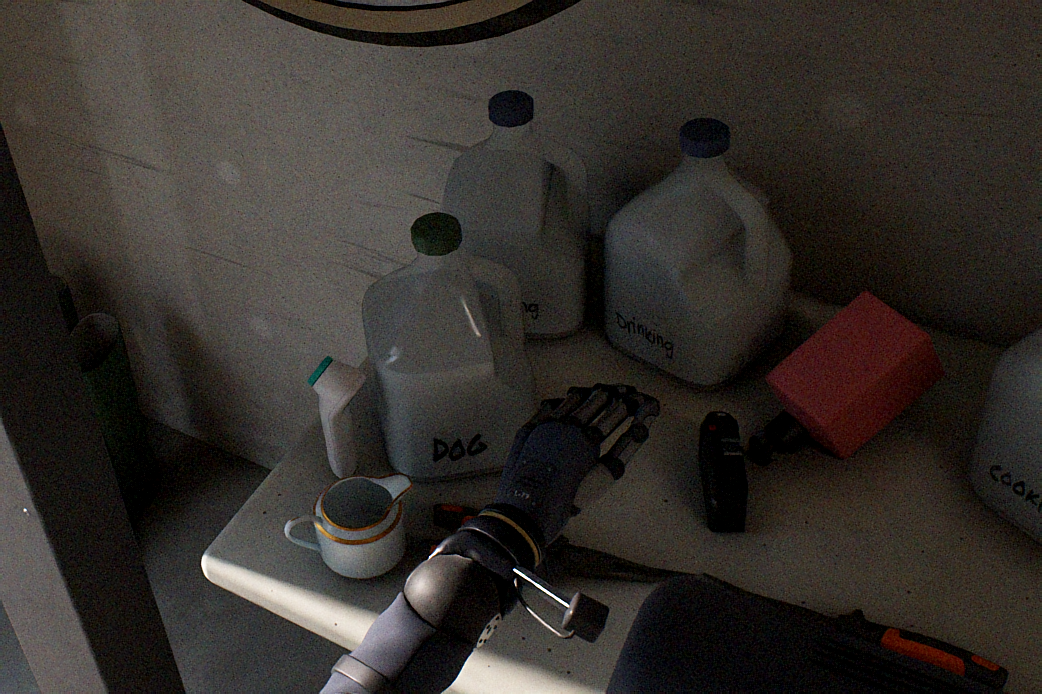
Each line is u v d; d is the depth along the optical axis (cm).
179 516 231.2
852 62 128.3
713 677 37.2
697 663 37.7
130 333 237.2
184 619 214.1
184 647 210.0
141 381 244.9
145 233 216.0
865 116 130.8
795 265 145.8
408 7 111.0
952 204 130.8
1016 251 129.8
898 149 130.8
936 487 122.3
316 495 133.6
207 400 235.2
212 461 240.1
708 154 126.1
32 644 167.5
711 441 123.0
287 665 204.4
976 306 135.8
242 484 234.6
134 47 190.2
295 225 192.3
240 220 199.3
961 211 130.7
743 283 131.9
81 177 217.4
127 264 224.6
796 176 139.2
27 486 139.7
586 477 106.9
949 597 113.4
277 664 204.8
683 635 39.1
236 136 188.5
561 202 145.0
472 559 104.7
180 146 197.3
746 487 118.7
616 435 133.4
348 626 121.2
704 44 136.5
